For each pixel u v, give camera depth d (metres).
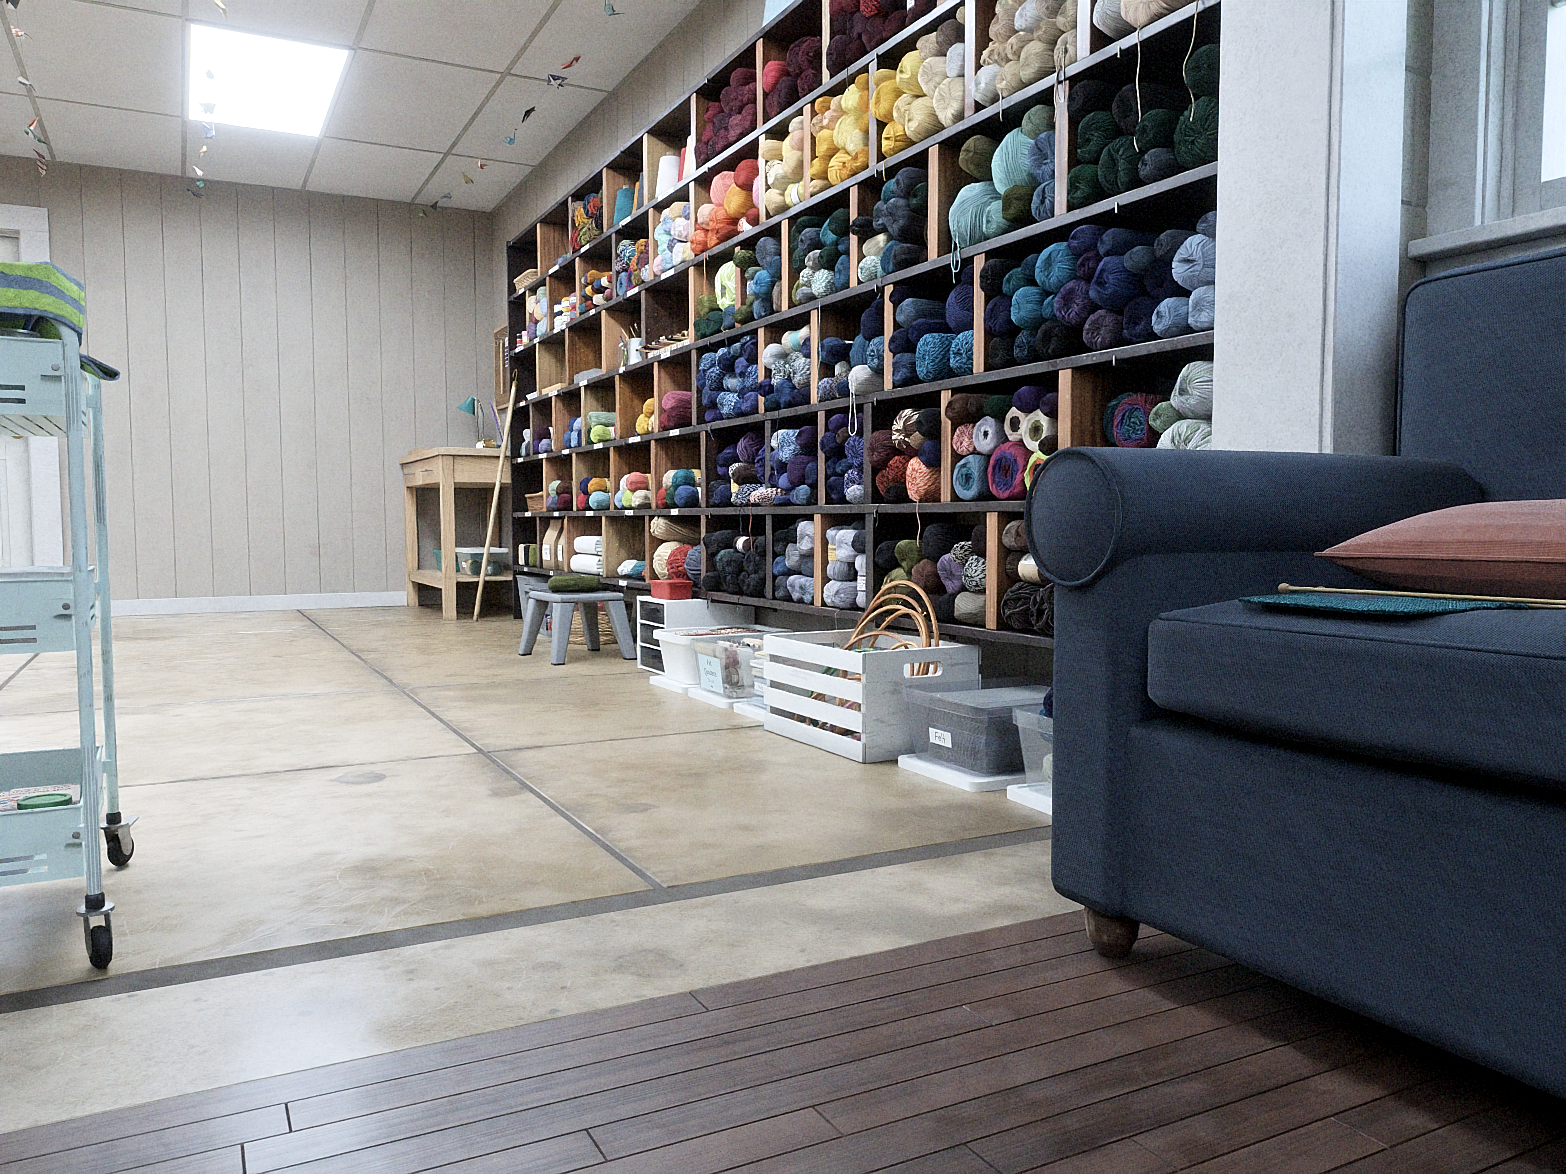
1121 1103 1.044
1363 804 1.044
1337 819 1.068
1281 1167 0.941
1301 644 1.074
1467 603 1.092
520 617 6.120
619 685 3.673
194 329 6.490
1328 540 1.428
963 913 1.547
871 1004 1.258
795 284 3.264
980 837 1.920
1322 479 1.429
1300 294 1.765
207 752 2.636
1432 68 1.818
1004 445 2.474
